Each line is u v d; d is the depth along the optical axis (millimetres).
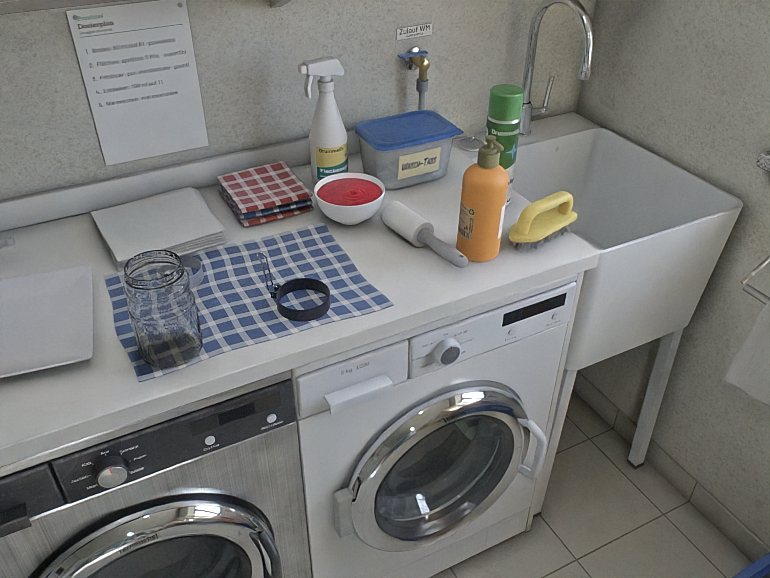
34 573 1143
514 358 1427
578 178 1904
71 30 1265
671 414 1939
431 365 1310
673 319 1665
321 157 1480
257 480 1262
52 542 1114
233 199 1407
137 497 1147
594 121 1893
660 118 1692
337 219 1369
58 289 1218
